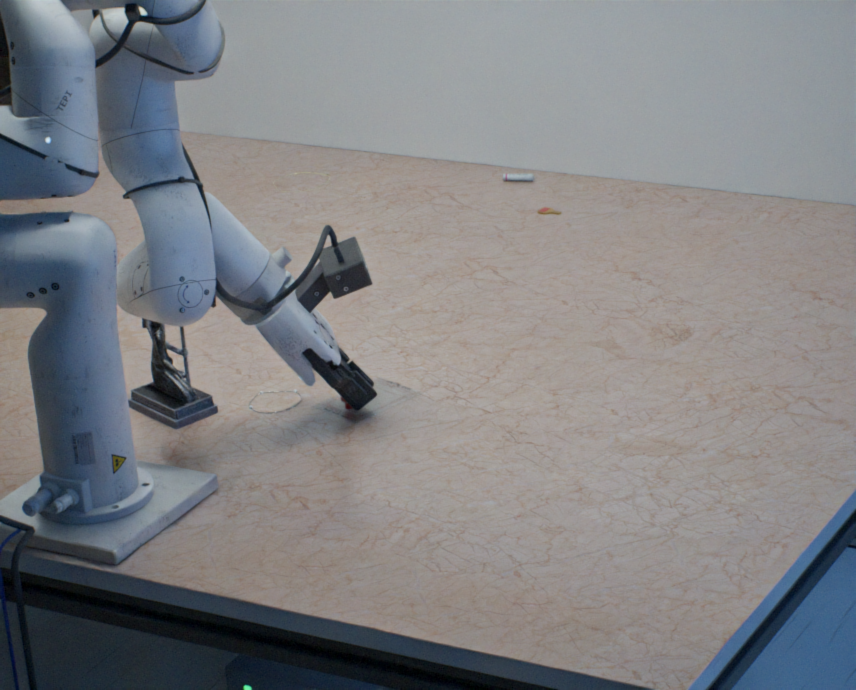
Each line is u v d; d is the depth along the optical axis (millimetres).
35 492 2612
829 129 3276
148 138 2597
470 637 2319
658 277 3114
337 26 3598
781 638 3222
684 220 3294
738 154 3356
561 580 2408
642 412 2749
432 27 3519
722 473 2595
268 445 2741
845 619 3255
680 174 3412
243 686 3009
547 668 2262
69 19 2476
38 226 2477
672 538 2471
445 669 2337
